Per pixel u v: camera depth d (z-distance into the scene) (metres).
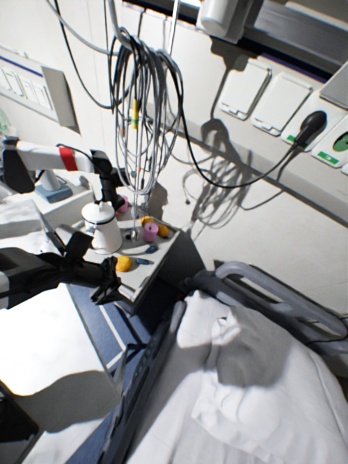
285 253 0.565
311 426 0.316
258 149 0.312
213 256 0.810
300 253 0.531
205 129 0.335
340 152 0.247
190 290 0.904
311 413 0.334
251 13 0.181
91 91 0.470
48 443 0.226
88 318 1.124
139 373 0.637
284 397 0.345
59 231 0.211
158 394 0.460
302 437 0.304
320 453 0.293
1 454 0.201
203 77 0.270
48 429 0.236
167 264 1.162
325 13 0.172
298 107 0.235
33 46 0.444
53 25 0.378
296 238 0.499
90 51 0.386
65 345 0.317
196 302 0.711
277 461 0.369
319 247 0.478
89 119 0.555
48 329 0.325
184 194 0.608
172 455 0.370
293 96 0.226
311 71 0.208
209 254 0.815
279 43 0.202
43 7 0.358
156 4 0.229
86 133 0.613
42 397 0.257
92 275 0.267
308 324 0.822
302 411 0.336
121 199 0.551
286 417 0.320
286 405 0.337
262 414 0.315
